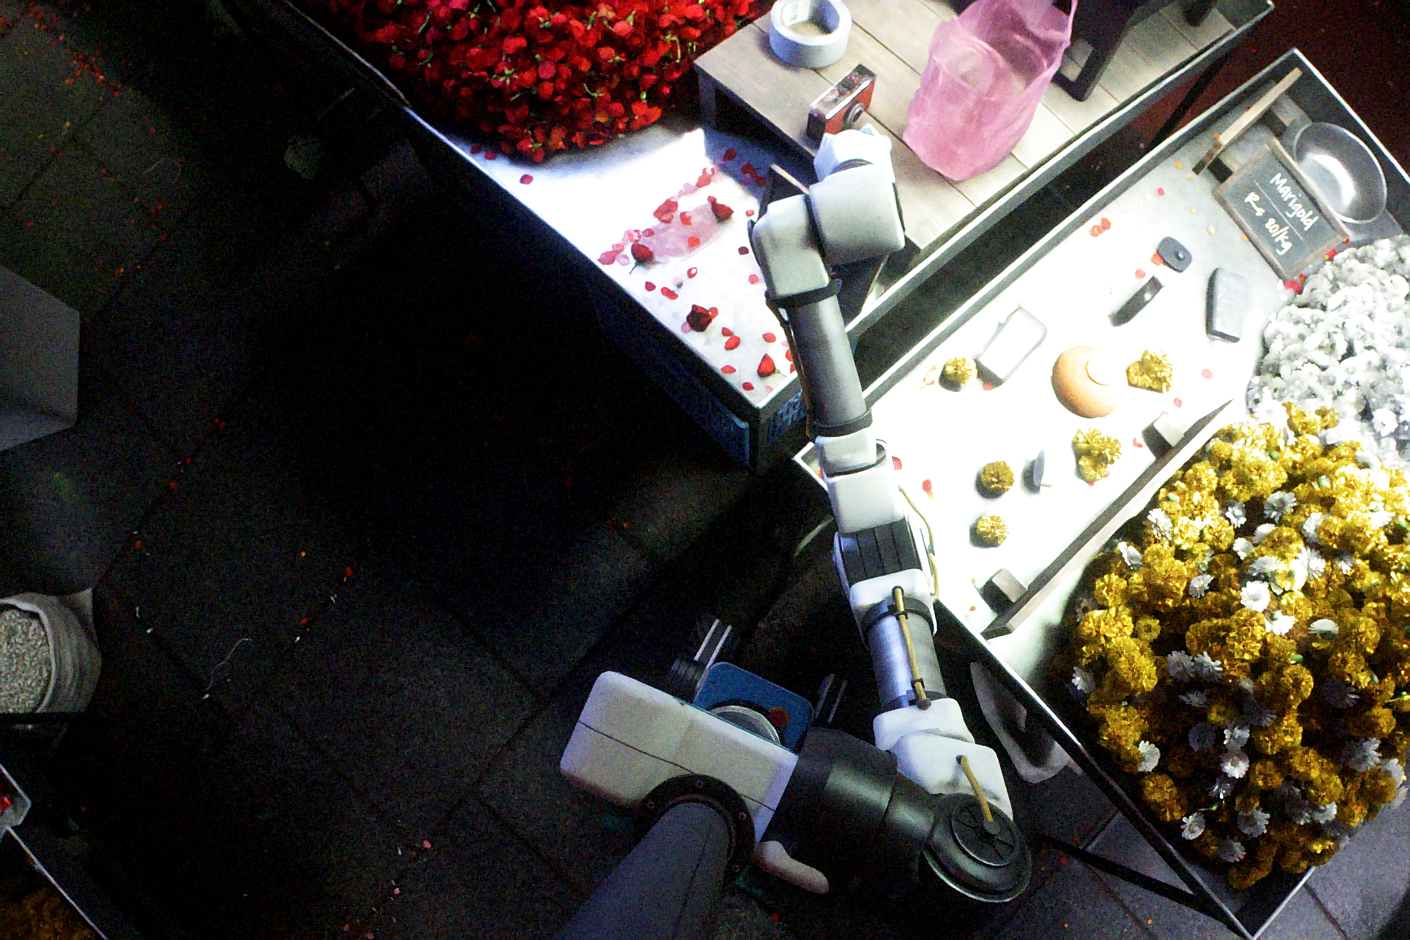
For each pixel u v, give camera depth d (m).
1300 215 0.961
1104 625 0.986
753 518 1.533
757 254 0.600
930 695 0.701
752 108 0.828
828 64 0.826
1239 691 0.907
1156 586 0.951
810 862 0.563
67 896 1.148
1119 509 0.995
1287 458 0.984
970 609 1.091
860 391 0.718
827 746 0.574
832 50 0.801
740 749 0.568
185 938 1.391
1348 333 0.969
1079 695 1.055
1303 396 1.014
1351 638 0.817
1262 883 1.215
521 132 0.839
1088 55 0.873
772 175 0.824
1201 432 0.977
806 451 0.959
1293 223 0.980
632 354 1.702
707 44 0.829
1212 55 0.938
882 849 0.567
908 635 0.734
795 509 1.198
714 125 0.911
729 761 0.568
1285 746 0.919
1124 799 1.079
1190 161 1.025
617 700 0.532
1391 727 0.845
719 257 0.957
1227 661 0.898
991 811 0.617
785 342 0.986
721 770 0.568
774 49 0.811
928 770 0.627
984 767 0.658
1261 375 1.094
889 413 1.039
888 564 0.793
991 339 1.014
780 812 0.554
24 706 1.460
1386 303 0.987
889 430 1.043
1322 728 0.974
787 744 1.528
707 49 0.854
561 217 0.918
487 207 1.502
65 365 1.430
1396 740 0.870
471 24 0.706
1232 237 1.053
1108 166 1.849
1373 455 0.898
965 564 1.084
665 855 0.321
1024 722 1.918
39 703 1.588
